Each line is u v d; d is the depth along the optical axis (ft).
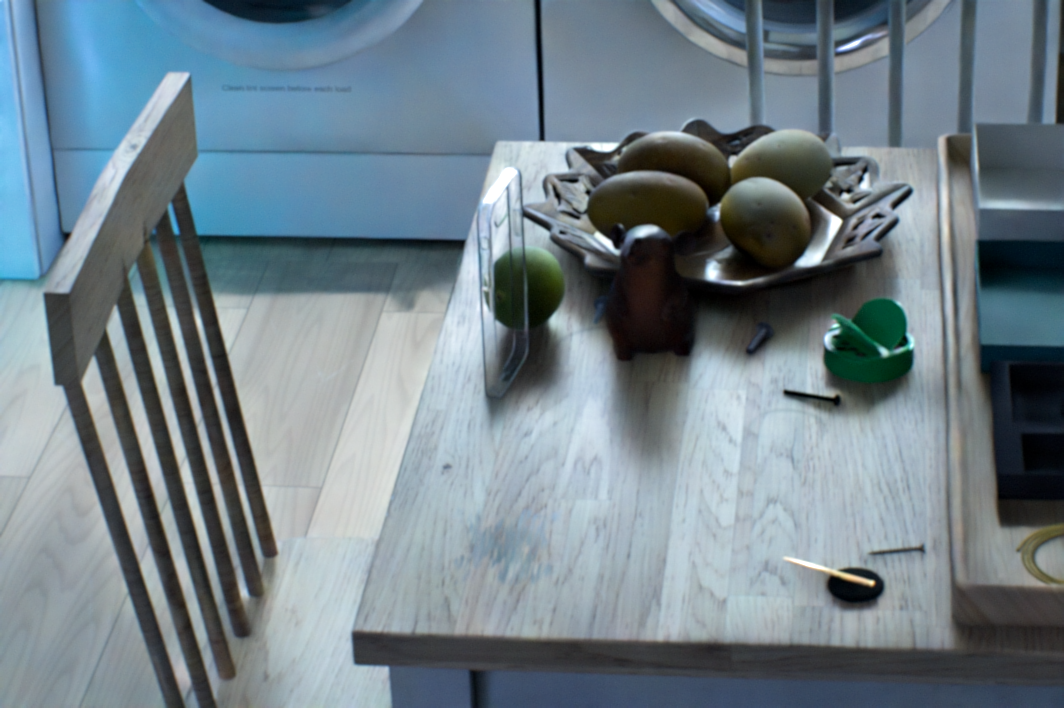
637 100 12.407
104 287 6.571
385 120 12.578
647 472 6.347
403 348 12.048
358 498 10.961
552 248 7.372
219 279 12.684
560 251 7.355
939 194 7.424
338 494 10.992
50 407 11.675
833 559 5.999
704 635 5.760
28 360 12.049
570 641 5.765
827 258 7.189
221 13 12.339
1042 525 6.040
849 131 12.366
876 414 6.546
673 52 12.288
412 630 5.809
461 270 7.275
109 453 11.323
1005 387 6.452
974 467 6.267
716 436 6.480
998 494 6.134
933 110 12.279
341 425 11.475
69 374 6.319
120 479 11.138
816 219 7.424
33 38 12.518
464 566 6.022
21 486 11.108
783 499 6.224
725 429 6.507
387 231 12.831
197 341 7.315
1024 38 12.085
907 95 12.261
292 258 12.851
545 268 6.875
